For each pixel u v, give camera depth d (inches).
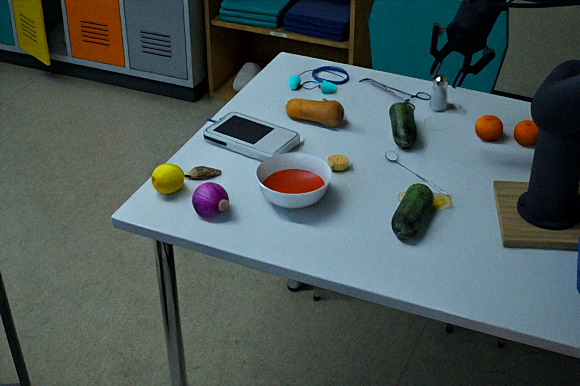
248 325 97.37
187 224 65.00
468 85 97.33
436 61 66.79
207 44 136.07
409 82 83.79
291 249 62.53
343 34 127.31
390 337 95.67
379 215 65.90
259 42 148.37
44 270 105.11
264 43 148.06
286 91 82.22
